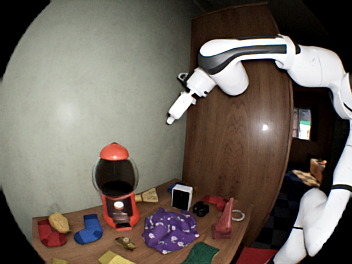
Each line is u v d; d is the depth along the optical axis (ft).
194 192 1.837
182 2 1.976
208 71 0.858
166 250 0.774
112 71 1.300
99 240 0.720
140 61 1.582
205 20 2.034
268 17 1.140
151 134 1.942
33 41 0.348
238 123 1.865
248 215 1.234
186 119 2.611
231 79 0.881
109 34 1.109
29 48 0.346
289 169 9.527
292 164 10.856
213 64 0.764
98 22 0.922
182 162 2.681
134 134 1.701
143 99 1.742
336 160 2.468
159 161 2.142
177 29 2.035
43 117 0.741
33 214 0.494
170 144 2.314
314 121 8.544
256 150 1.679
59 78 0.810
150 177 2.013
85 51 0.956
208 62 0.778
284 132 1.377
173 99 2.234
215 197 1.699
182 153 2.641
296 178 7.154
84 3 0.612
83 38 0.871
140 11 1.311
